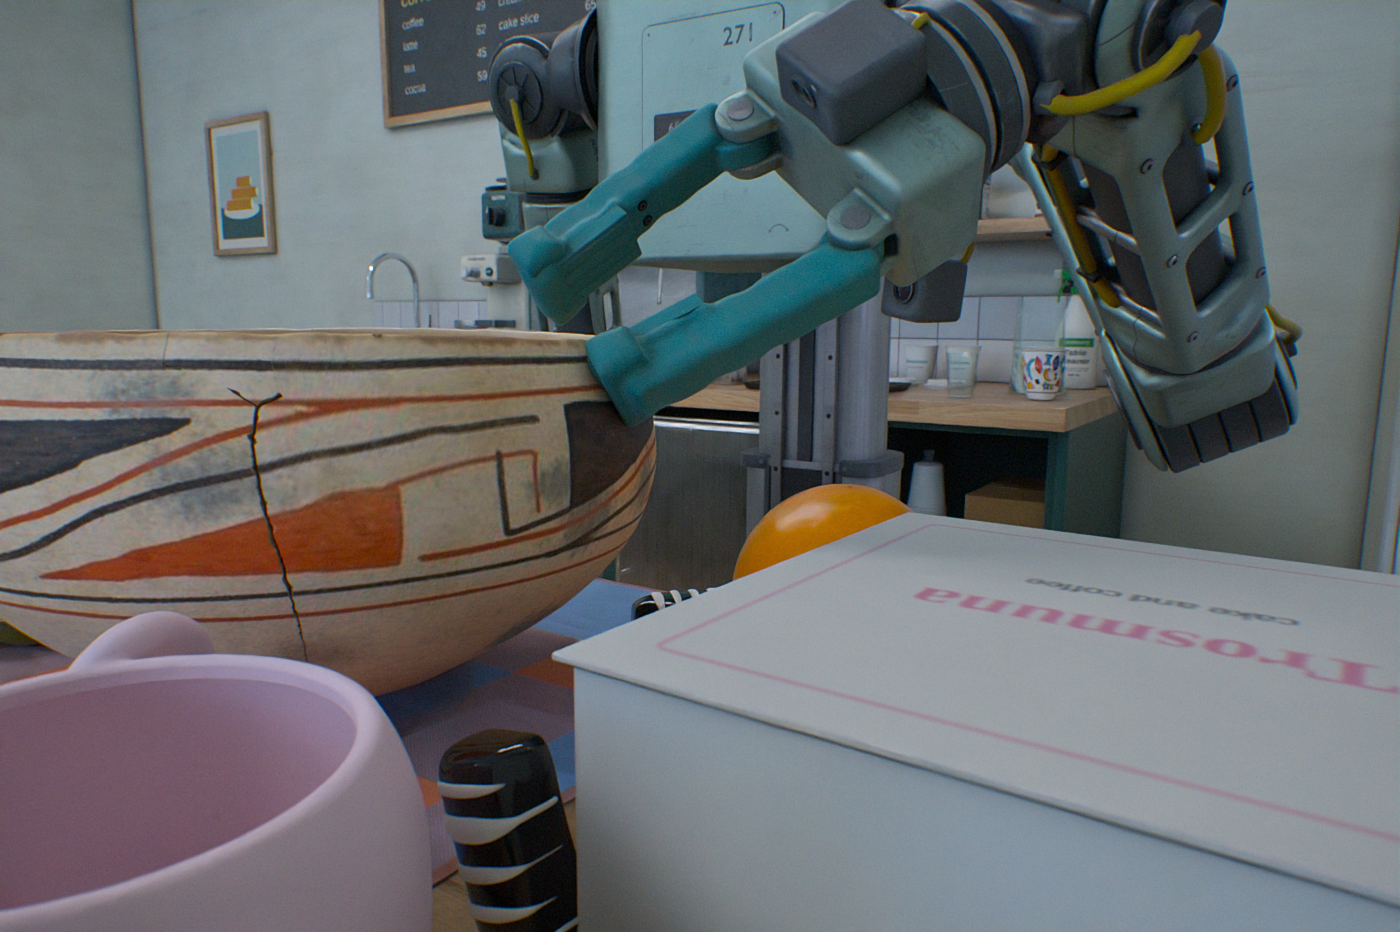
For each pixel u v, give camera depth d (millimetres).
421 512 250
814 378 991
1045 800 125
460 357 258
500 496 263
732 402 1964
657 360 288
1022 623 196
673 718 164
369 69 3366
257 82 3732
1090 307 605
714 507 2023
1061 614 202
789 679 164
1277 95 1903
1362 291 1867
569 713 349
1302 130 1887
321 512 239
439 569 259
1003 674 167
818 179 323
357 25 3372
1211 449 551
